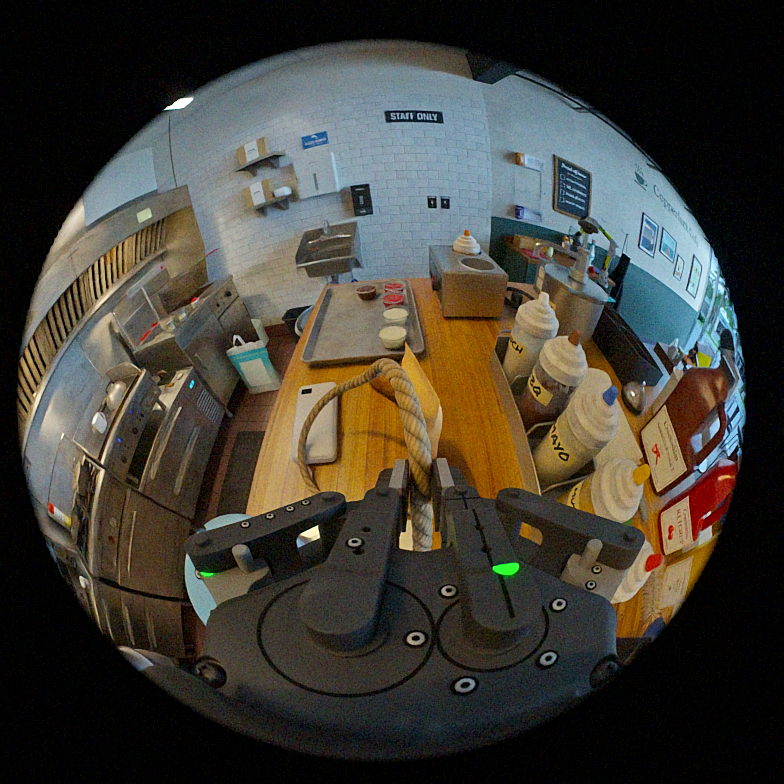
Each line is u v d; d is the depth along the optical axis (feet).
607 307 1.498
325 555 0.241
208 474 4.933
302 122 2.461
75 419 1.880
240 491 4.627
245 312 6.250
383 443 1.203
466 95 1.524
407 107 2.210
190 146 1.833
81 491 1.261
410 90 1.668
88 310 1.864
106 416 2.380
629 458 0.843
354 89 1.651
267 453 1.221
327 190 4.067
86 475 1.505
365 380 0.790
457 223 4.936
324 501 0.259
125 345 3.628
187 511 3.610
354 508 0.273
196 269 4.946
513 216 4.432
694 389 0.387
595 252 4.400
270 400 6.237
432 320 1.798
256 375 5.953
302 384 1.510
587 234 0.849
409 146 3.261
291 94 1.479
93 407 2.441
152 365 4.227
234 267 5.831
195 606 0.213
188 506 3.682
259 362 5.720
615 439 0.946
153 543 2.353
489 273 1.435
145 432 3.276
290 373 1.588
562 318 1.254
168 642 1.170
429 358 1.538
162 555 2.452
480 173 3.623
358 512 0.207
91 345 2.349
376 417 1.302
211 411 5.001
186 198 2.957
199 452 4.372
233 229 4.804
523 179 3.420
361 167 3.807
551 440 0.788
